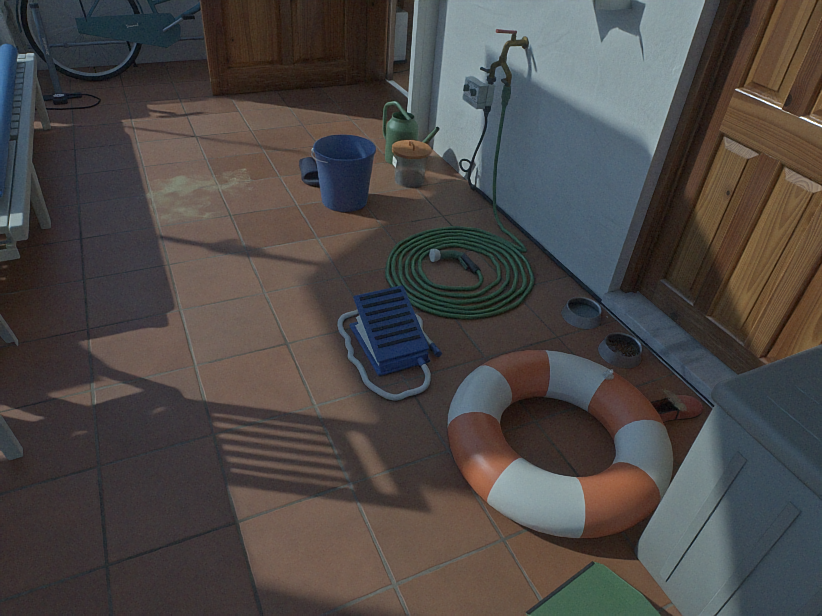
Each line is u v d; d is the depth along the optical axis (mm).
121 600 1331
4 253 1933
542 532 1502
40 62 3898
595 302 2264
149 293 2185
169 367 1902
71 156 2990
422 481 1635
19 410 1725
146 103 3595
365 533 1503
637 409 1703
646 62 1894
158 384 1843
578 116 2231
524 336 2145
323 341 2049
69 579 1358
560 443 1773
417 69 3117
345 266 2406
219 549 1442
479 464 1541
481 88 2517
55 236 2429
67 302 2114
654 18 1830
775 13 1612
